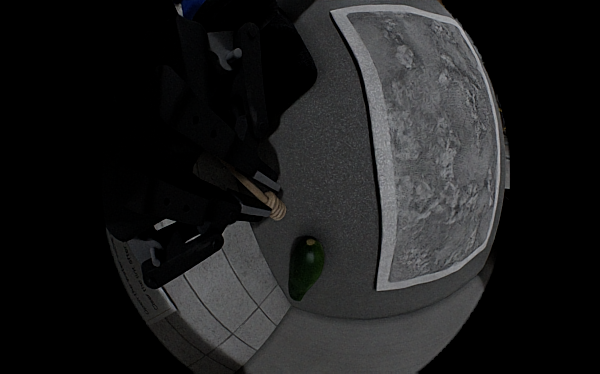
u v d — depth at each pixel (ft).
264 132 0.213
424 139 0.270
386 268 0.394
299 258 0.445
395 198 0.356
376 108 0.336
